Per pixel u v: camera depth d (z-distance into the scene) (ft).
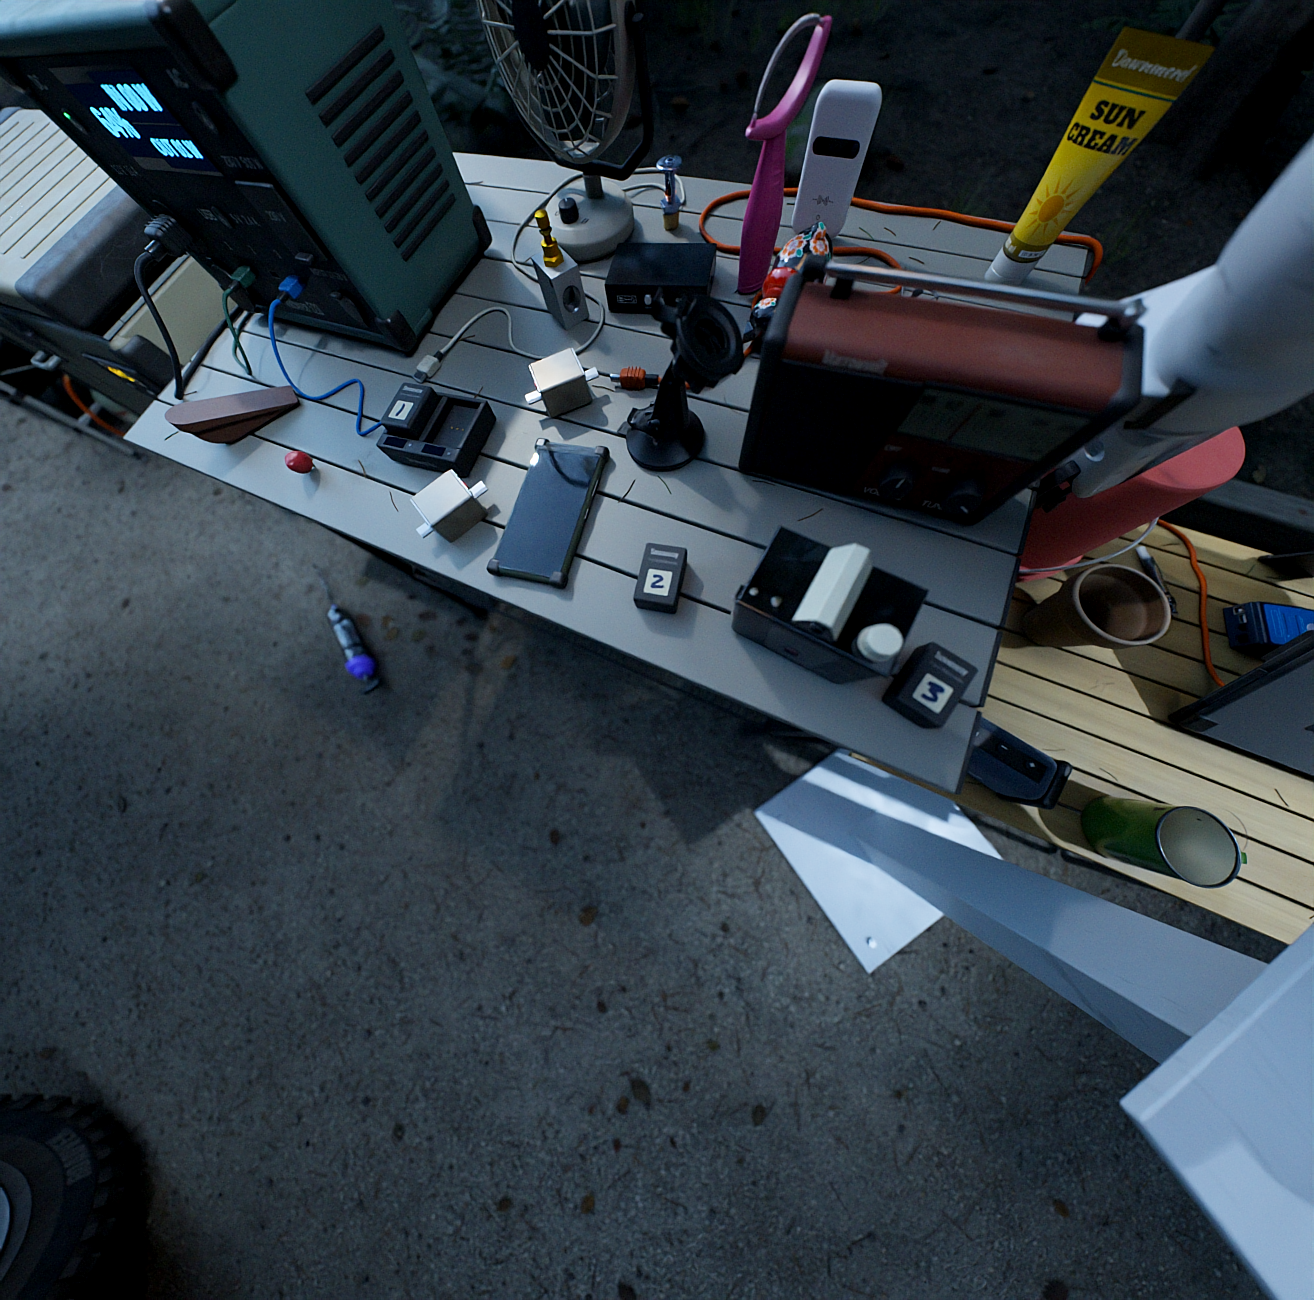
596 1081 2.612
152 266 1.509
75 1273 2.162
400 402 1.099
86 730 3.874
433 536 1.104
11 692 4.131
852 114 0.968
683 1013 2.660
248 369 1.338
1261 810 1.373
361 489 1.184
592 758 3.199
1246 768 1.414
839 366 0.678
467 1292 2.379
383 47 0.918
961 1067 2.392
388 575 3.924
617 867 2.959
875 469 0.861
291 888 3.205
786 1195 2.335
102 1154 2.643
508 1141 2.576
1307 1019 0.600
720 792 3.014
